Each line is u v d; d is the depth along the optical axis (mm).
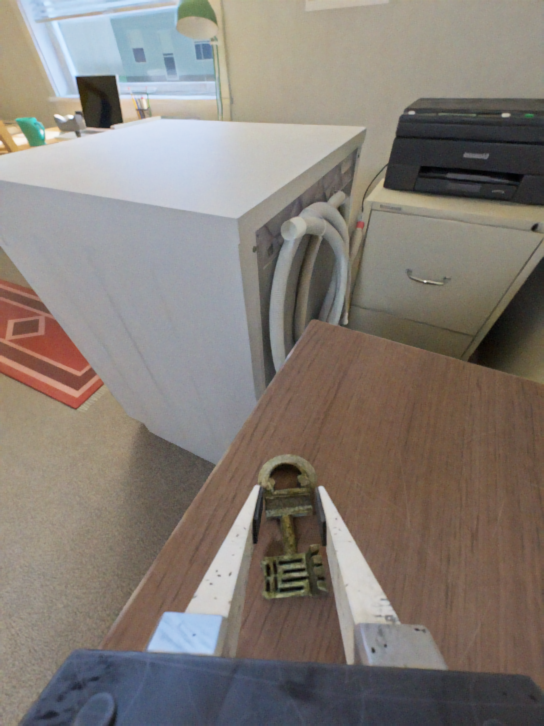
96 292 551
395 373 223
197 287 411
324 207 496
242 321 418
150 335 574
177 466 1026
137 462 1041
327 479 169
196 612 75
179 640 64
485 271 786
